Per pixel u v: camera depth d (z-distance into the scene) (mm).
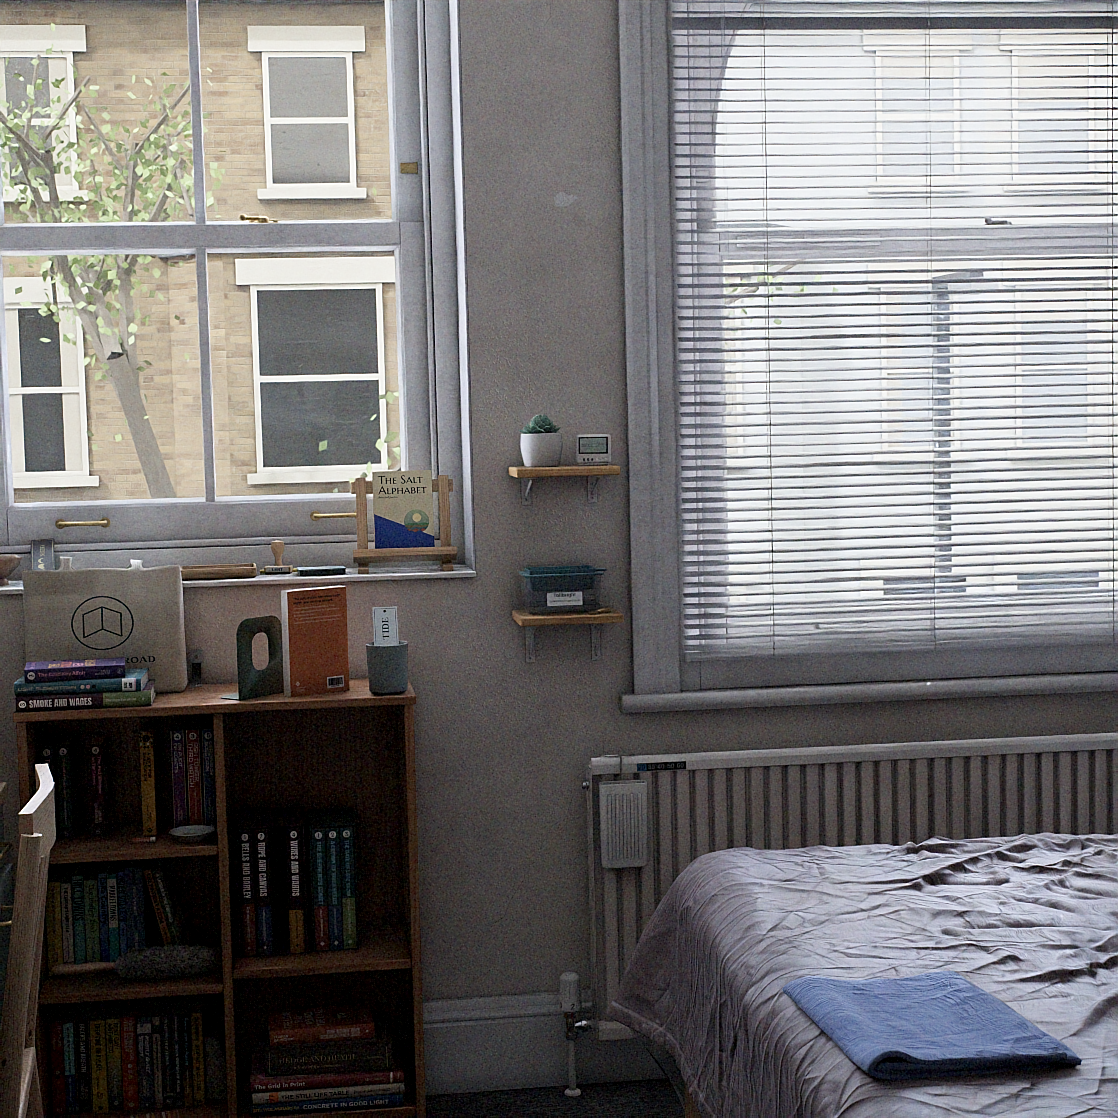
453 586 3932
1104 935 2817
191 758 3721
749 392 3951
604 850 3870
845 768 3957
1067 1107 2156
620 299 3935
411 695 3638
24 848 2544
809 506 3988
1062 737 4013
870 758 3959
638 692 3974
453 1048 3978
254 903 3721
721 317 3934
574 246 3915
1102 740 4021
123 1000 3874
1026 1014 2477
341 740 3894
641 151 3897
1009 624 4061
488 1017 3984
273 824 3723
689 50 3927
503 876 3989
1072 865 3242
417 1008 3686
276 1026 3726
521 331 3913
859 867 3275
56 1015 3742
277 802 3886
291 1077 3690
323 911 3743
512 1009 3996
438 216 4058
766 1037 2601
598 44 3892
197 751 3721
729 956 2903
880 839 3979
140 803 3850
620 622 3831
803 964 2718
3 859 3501
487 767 3968
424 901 3971
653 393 3940
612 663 3987
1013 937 2826
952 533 4030
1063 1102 2171
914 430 4001
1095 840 3376
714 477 3961
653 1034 3308
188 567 3975
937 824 3991
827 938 2848
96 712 3563
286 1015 3792
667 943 3355
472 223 3885
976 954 2748
